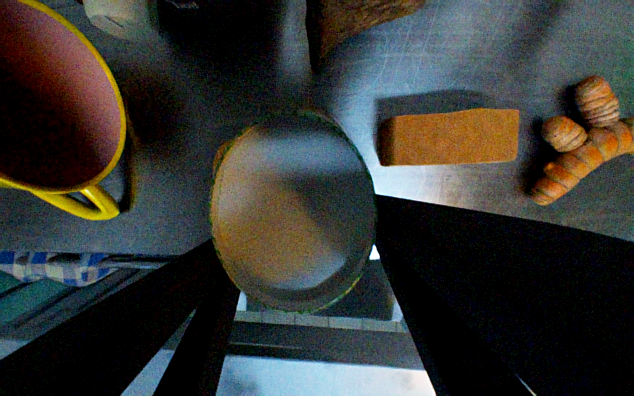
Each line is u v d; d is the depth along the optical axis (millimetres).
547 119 151
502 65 151
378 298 876
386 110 159
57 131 162
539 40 148
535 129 159
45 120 162
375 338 292
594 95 142
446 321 53
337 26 124
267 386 263
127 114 165
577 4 143
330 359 258
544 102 155
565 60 150
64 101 159
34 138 161
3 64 148
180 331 285
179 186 175
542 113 157
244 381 263
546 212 172
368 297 876
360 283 864
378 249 77
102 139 161
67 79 152
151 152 170
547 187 154
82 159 155
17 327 281
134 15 92
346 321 1191
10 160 152
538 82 153
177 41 154
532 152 163
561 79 152
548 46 148
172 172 173
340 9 121
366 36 150
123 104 163
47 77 152
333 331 299
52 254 256
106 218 171
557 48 148
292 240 70
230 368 259
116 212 172
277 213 68
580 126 144
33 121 162
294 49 153
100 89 156
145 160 172
